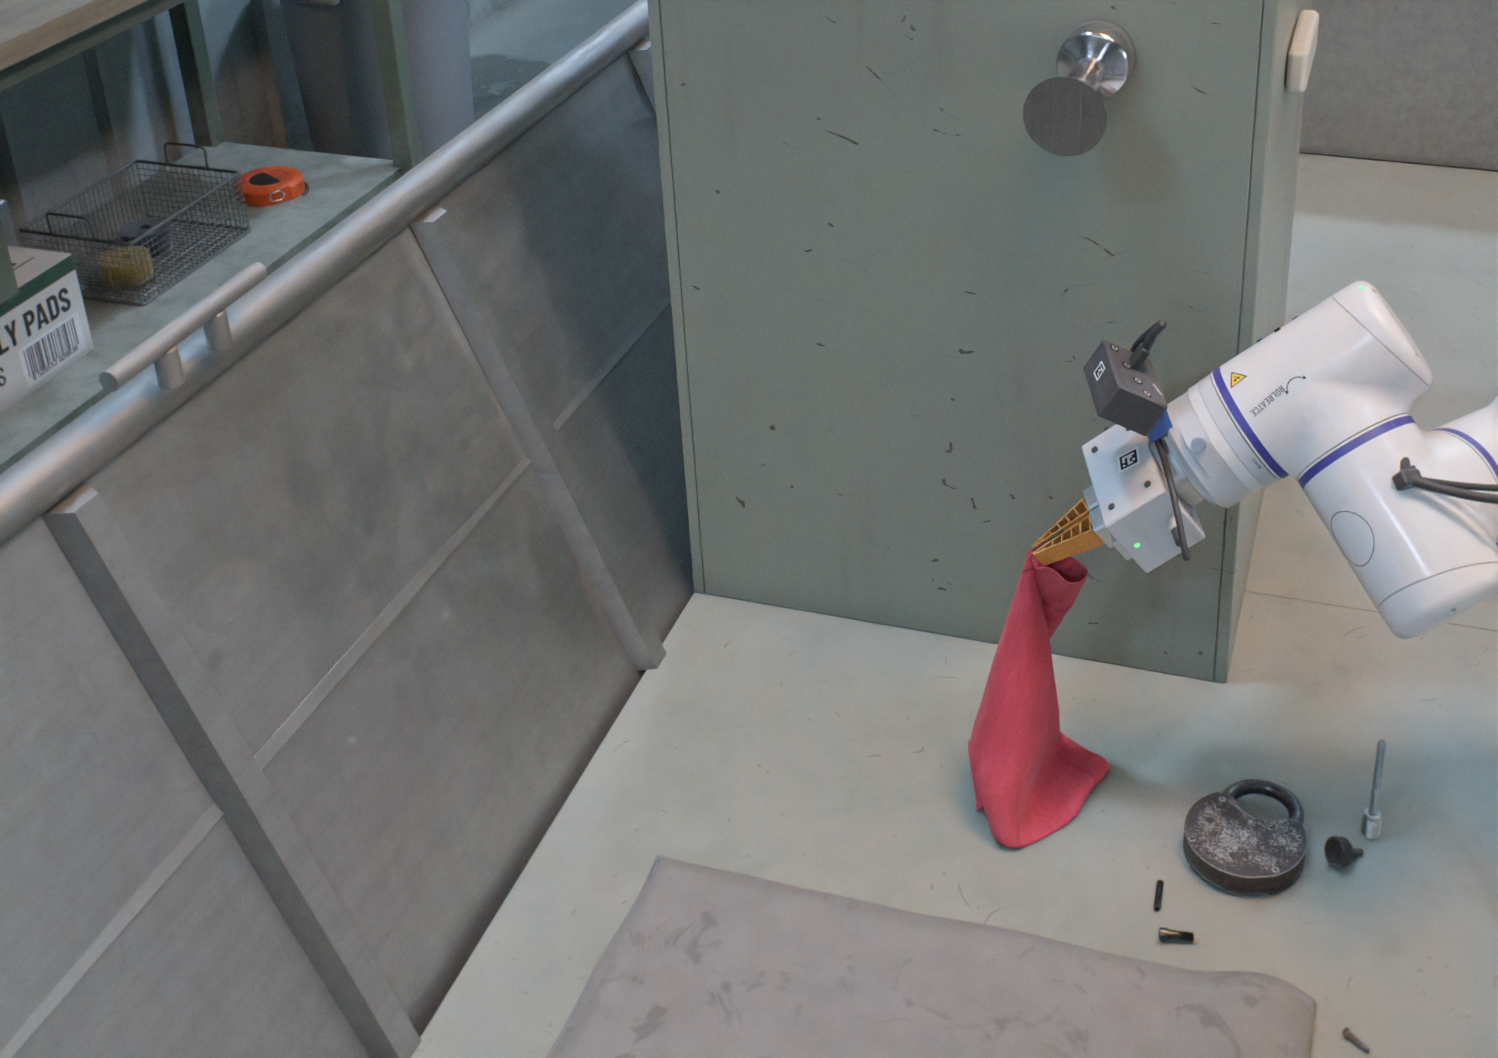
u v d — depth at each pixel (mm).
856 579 1773
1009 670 1500
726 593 1830
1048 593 1500
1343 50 2748
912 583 1755
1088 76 1392
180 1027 1186
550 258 1769
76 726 1168
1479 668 1708
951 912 1452
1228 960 1402
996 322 1604
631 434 1822
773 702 1687
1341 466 1344
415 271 1581
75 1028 1117
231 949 1237
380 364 1512
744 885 1477
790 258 1640
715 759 1619
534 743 1574
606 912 1460
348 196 4019
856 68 1540
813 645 1761
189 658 1238
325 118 4452
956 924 1435
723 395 1727
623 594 1713
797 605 1809
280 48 4691
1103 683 1701
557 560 1664
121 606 1203
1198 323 1546
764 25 1549
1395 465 1333
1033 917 1445
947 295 1608
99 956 1142
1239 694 1682
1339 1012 1355
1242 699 1676
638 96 1993
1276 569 1856
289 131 4731
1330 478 1350
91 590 1198
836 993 1378
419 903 1406
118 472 1244
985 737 1517
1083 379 1603
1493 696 1672
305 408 1421
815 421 1708
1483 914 1438
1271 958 1403
